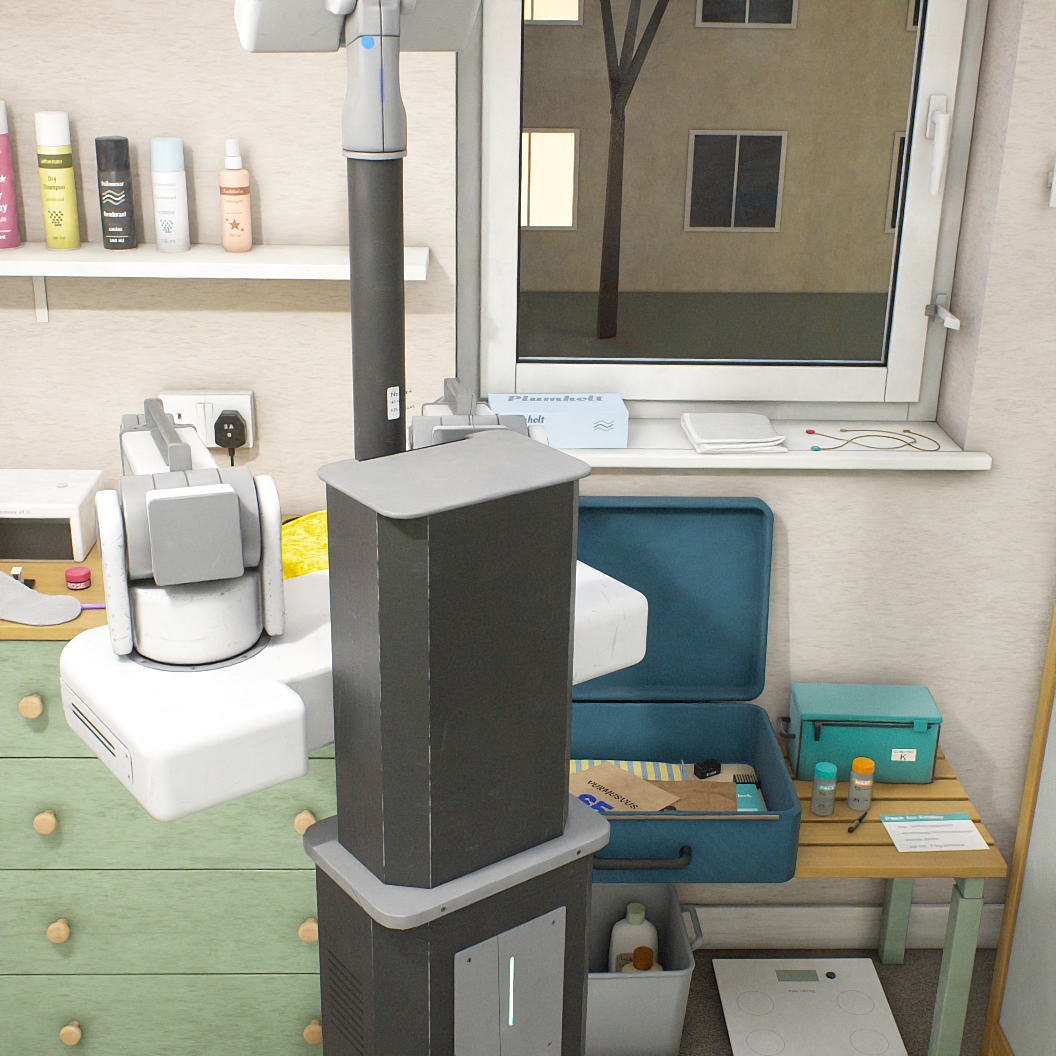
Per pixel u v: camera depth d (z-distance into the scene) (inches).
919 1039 102.54
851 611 101.74
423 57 87.46
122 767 55.00
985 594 101.55
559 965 60.45
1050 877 87.12
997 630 102.61
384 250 54.66
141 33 86.52
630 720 99.53
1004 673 103.87
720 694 99.78
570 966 61.03
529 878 57.74
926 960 110.55
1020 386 96.08
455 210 93.29
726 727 99.94
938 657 103.26
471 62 93.66
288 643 60.13
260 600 59.67
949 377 100.68
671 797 95.23
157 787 53.15
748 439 96.92
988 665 103.60
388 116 52.82
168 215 87.57
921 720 97.91
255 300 92.55
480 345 99.83
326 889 58.37
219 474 57.85
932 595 101.47
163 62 87.15
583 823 60.38
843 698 100.14
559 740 57.72
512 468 54.35
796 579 100.73
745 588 99.26
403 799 54.72
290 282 92.19
